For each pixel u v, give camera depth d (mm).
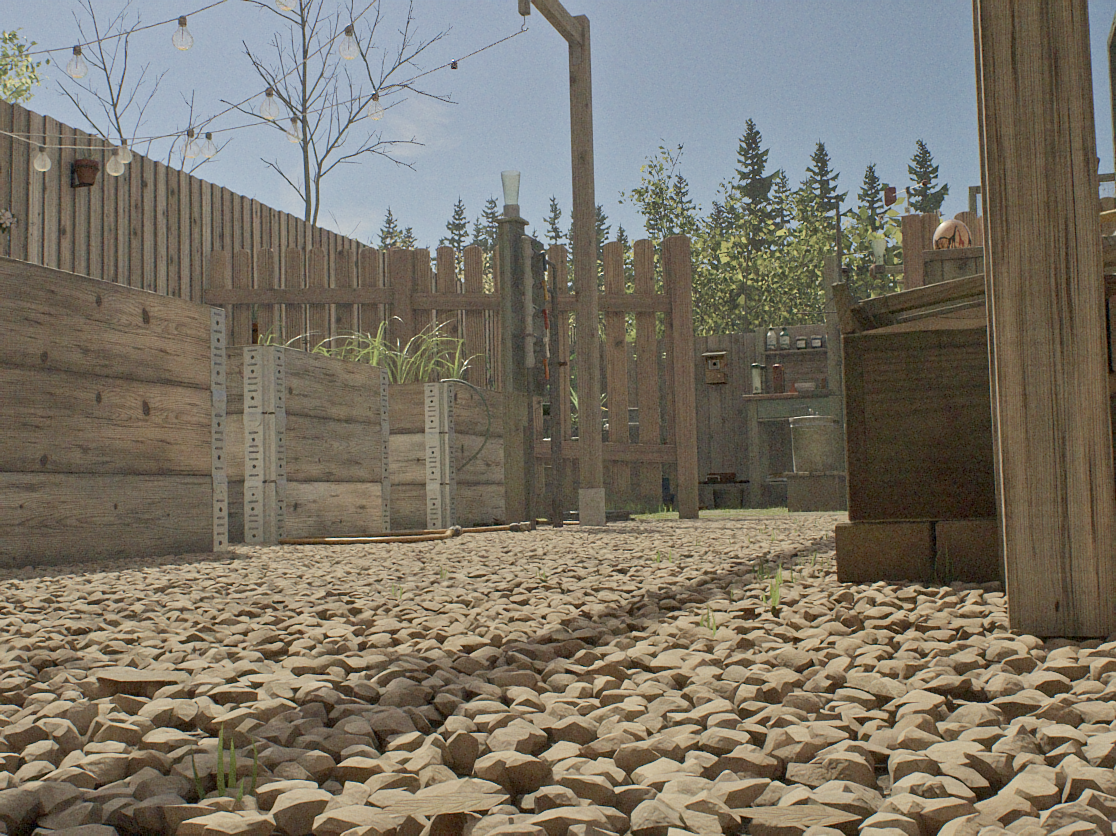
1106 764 464
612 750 503
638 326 6027
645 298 5984
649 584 1478
